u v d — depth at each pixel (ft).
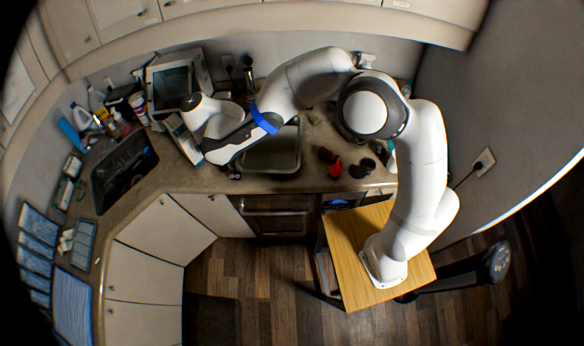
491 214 1.938
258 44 3.076
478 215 2.176
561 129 0.965
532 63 1.185
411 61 3.439
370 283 2.165
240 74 3.505
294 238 4.789
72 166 2.285
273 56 3.289
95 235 1.897
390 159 2.717
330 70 1.154
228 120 1.667
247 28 1.941
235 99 3.659
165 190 2.530
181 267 3.959
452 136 2.778
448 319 3.631
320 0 1.705
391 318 3.848
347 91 1.011
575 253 3.296
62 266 1.371
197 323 3.489
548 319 2.453
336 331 3.708
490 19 1.582
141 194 2.419
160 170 2.685
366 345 3.459
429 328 3.564
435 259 4.705
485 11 1.583
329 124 3.329
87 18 1.138
